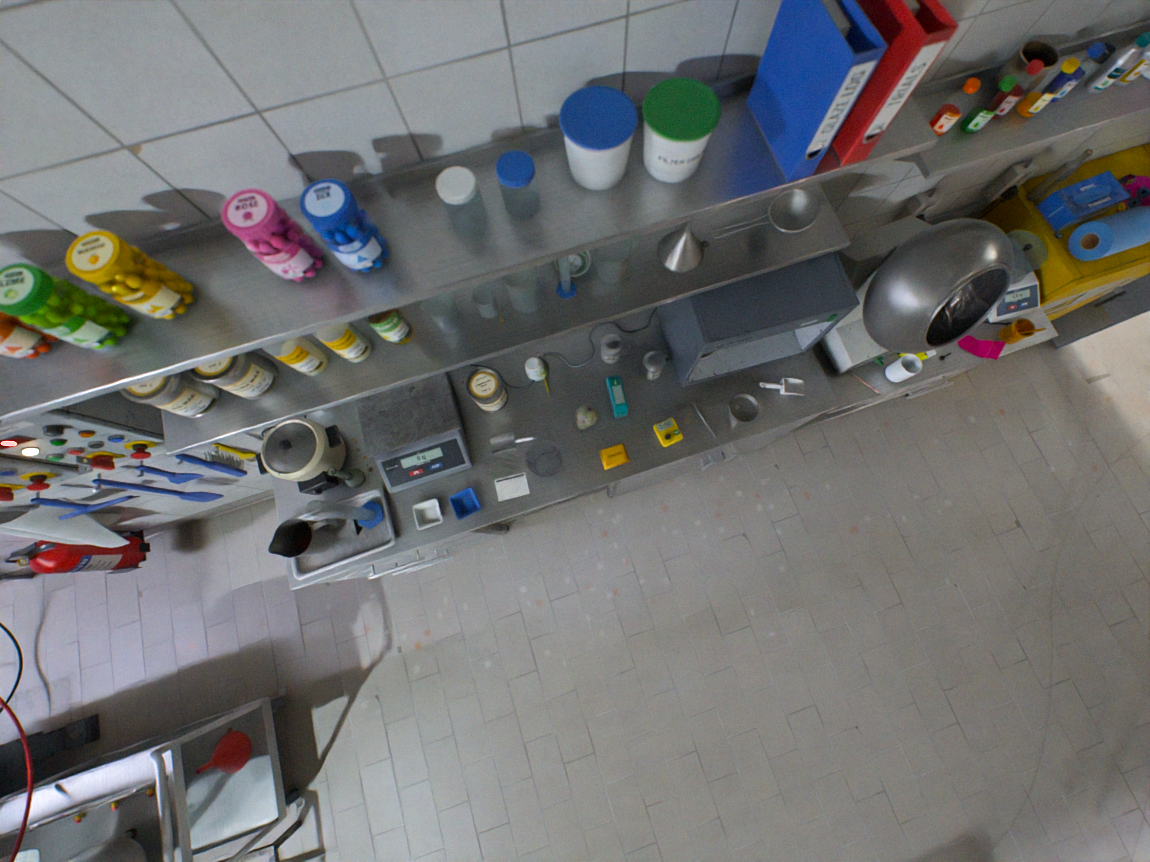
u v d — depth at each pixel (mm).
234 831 1935
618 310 1174
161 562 2351
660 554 2345
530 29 715
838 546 2347
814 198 1178
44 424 1017
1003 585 2297
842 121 774
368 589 2313
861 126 818
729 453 2012
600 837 2055
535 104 834
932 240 1227
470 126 833
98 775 1592
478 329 1164
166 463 1686
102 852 1408
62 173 692
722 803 2083
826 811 2073
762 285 1299
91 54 578
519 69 766
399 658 2236
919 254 1235
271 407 1118
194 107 668
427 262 848
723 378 1615
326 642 2255
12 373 801
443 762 2129
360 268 817
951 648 2230
